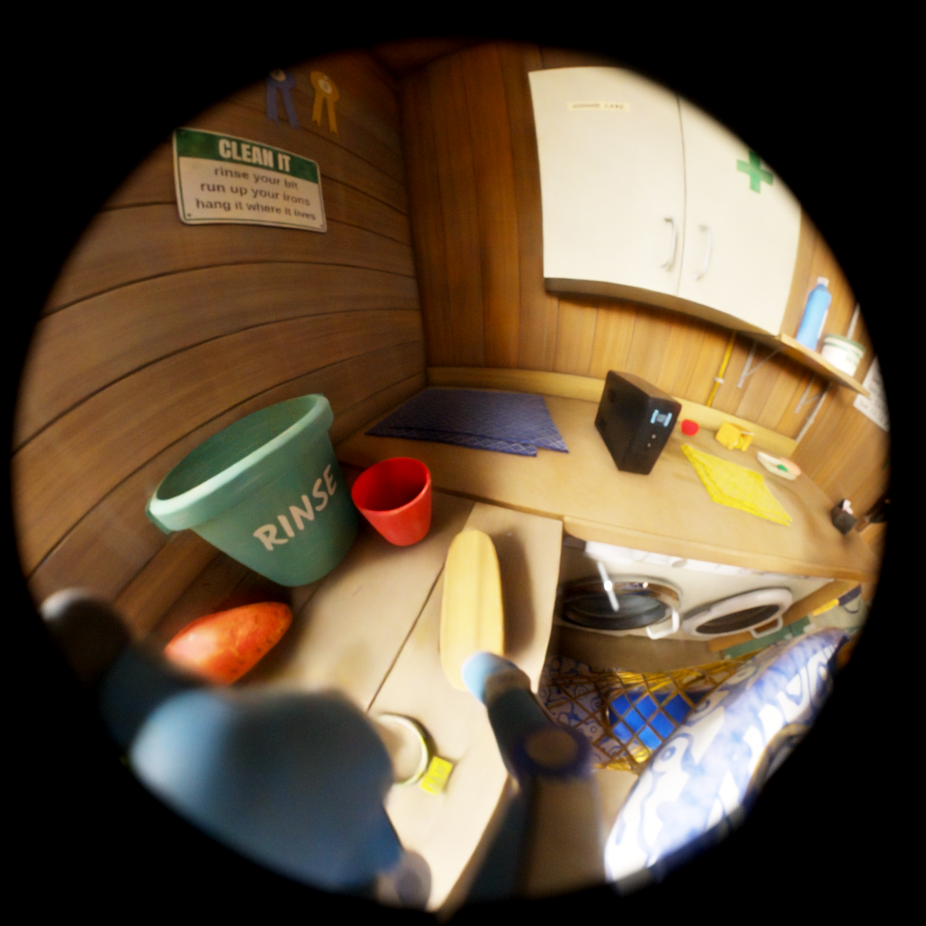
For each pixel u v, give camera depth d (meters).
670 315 0.389
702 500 0.267
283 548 0.182
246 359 0.278
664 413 0.258
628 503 0.300
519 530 0.292
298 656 0.160
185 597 0.183
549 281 0.413
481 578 0.196
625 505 0.298
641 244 0.224
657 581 0.357
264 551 0.168
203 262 0.129
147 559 0.143
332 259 0.350
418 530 0.268
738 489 0.250
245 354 0.273
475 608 0.172
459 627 0.159
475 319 0.705
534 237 0.432
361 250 0.406
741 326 0.214
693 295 0.228
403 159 0.311
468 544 0.230
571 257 0.322
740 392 0.360
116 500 0.102
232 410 0.282
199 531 0.122
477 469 0.415
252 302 0.243
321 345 0.427
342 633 0.189
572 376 0.675
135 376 0.107
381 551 0.282
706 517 0.237
